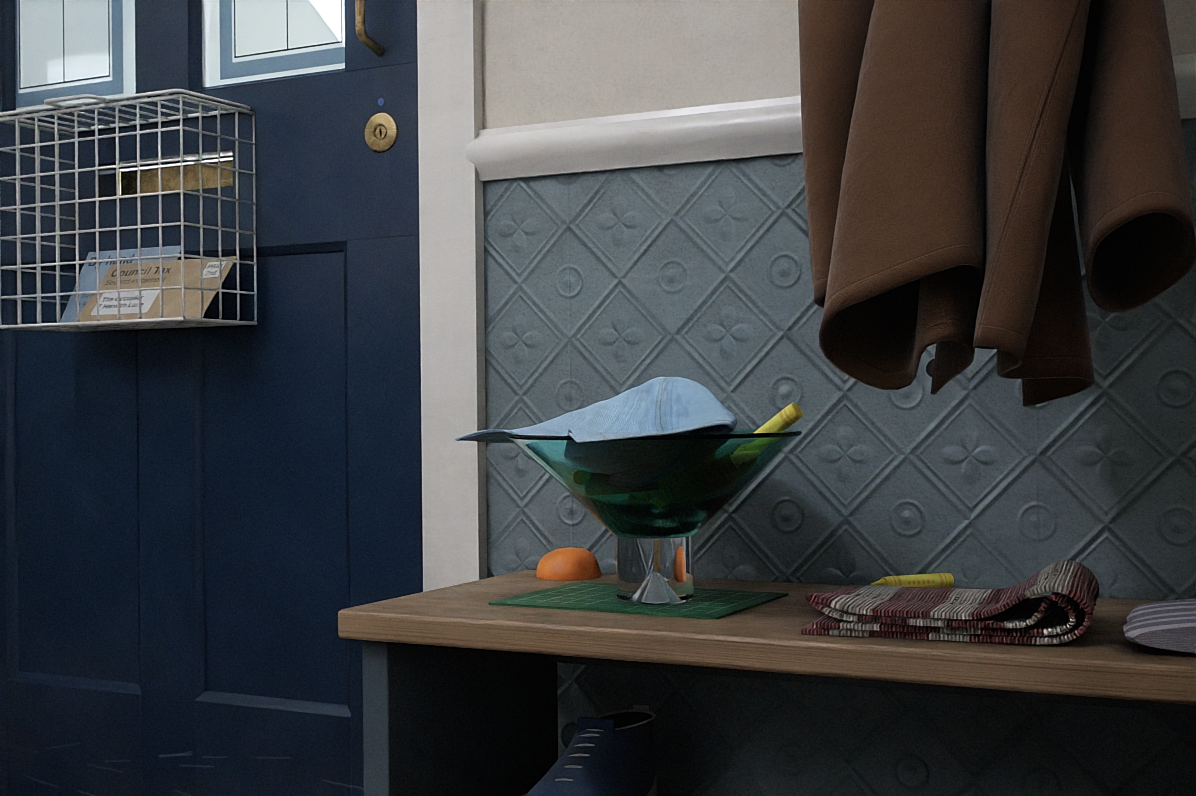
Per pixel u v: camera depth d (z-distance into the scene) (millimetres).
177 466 2089
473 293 1773
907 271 1134
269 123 2014
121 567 2151
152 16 2109
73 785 2180
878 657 1178
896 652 1172
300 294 2004
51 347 2215
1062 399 1484
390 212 1924
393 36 1922
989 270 1122
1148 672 1086
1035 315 1186
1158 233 1169
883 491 1567
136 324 2026
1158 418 1443
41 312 2224
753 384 1633
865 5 1293
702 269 1661
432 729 1482
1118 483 1460
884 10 1246
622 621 1322
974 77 1197
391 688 1421
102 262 2138
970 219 1140
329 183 1969
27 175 2024
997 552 1513
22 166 2226
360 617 1405
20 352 2244
